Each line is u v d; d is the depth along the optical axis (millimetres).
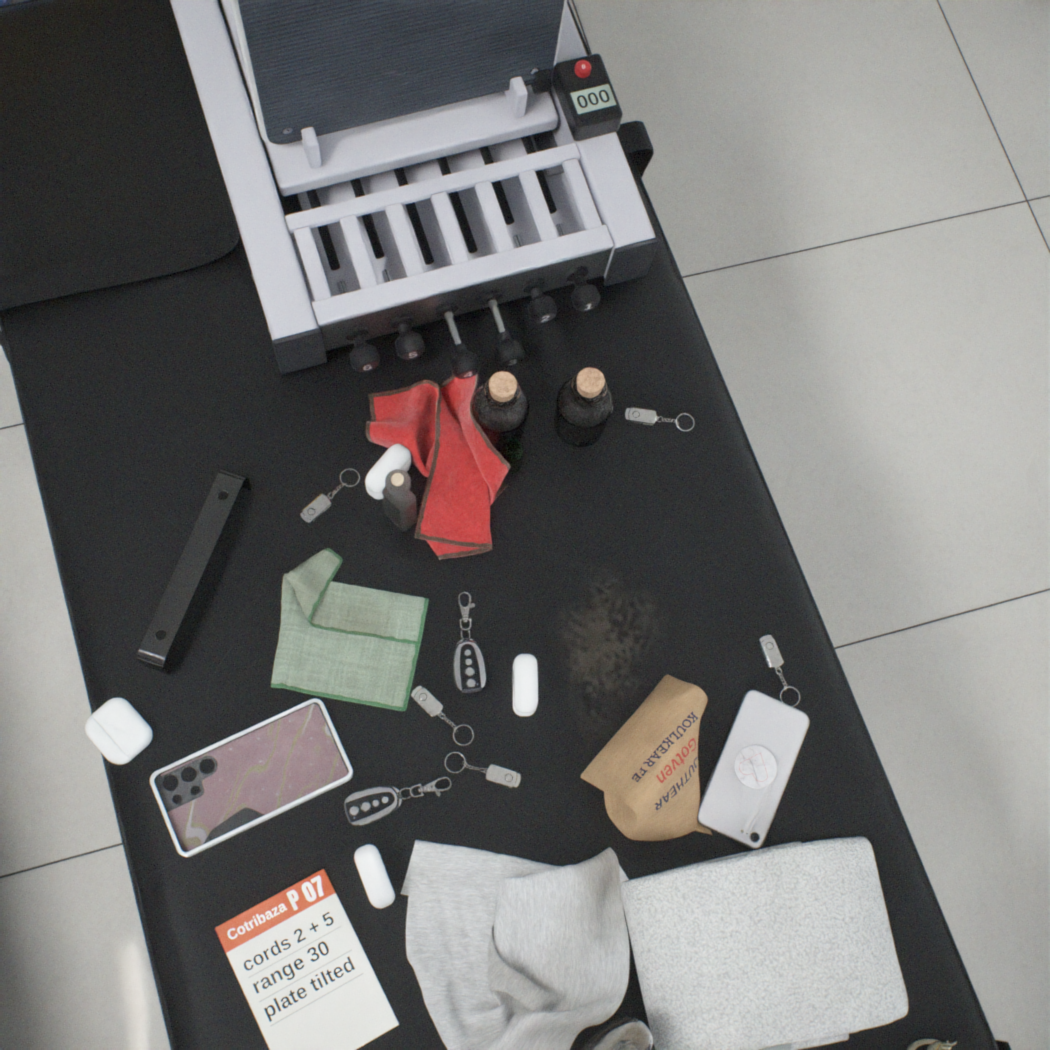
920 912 1196
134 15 1442
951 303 1997
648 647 1254
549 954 1147
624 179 1308
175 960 1135
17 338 1314
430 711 1214
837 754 1236
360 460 1296
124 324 1322
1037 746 1784
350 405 1314
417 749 1209
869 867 1178
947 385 1951
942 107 2112
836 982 1124
